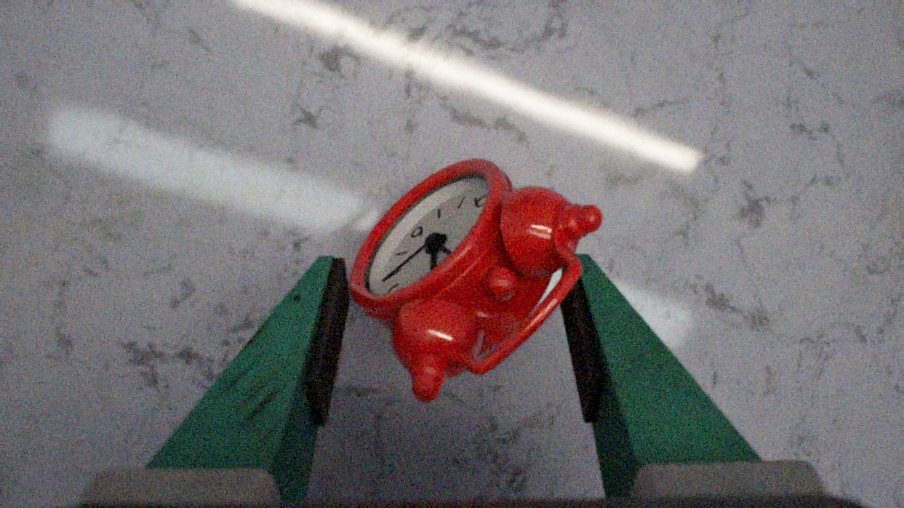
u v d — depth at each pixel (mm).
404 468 159
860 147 165
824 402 172
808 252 166
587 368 104
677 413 90
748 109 160
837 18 160
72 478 149
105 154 141
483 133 152
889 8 161
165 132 142
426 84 149
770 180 163
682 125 158
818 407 172
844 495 177
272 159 146
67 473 148
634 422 89
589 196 157
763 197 163
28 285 142
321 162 148
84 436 148
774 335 168
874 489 178
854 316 171
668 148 158
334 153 148
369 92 147
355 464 157
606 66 154
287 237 149
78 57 138
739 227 163
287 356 100
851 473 176
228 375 96
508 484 163
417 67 148
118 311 146
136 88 140
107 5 138
